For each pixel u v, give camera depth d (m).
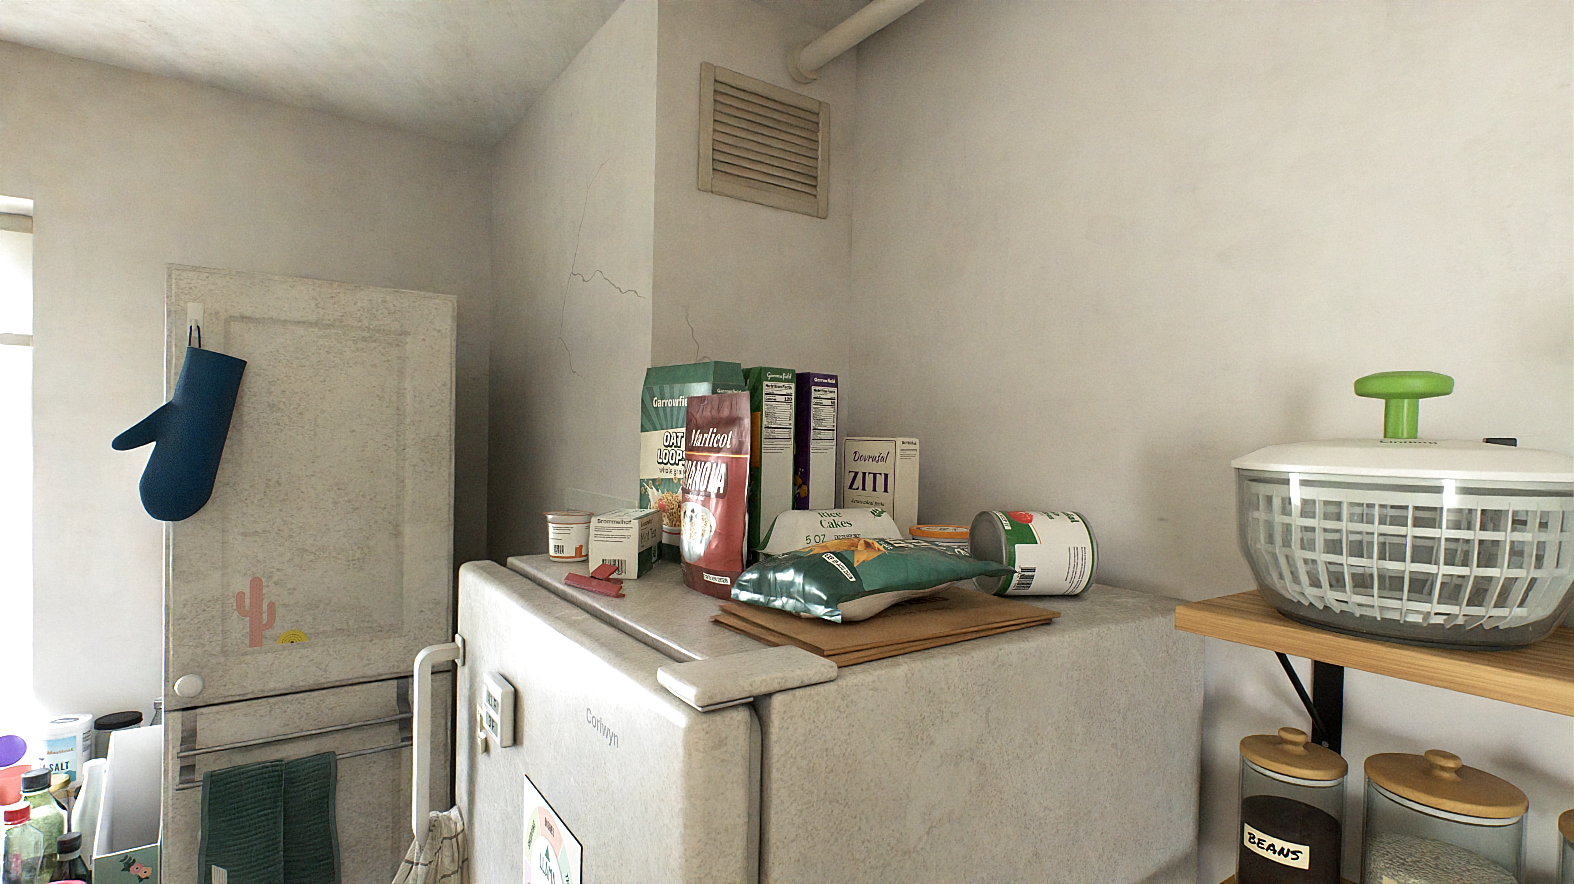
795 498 1.175
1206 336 0.961
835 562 0.701
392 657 1.490
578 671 0.688
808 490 1.156
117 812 1.485
